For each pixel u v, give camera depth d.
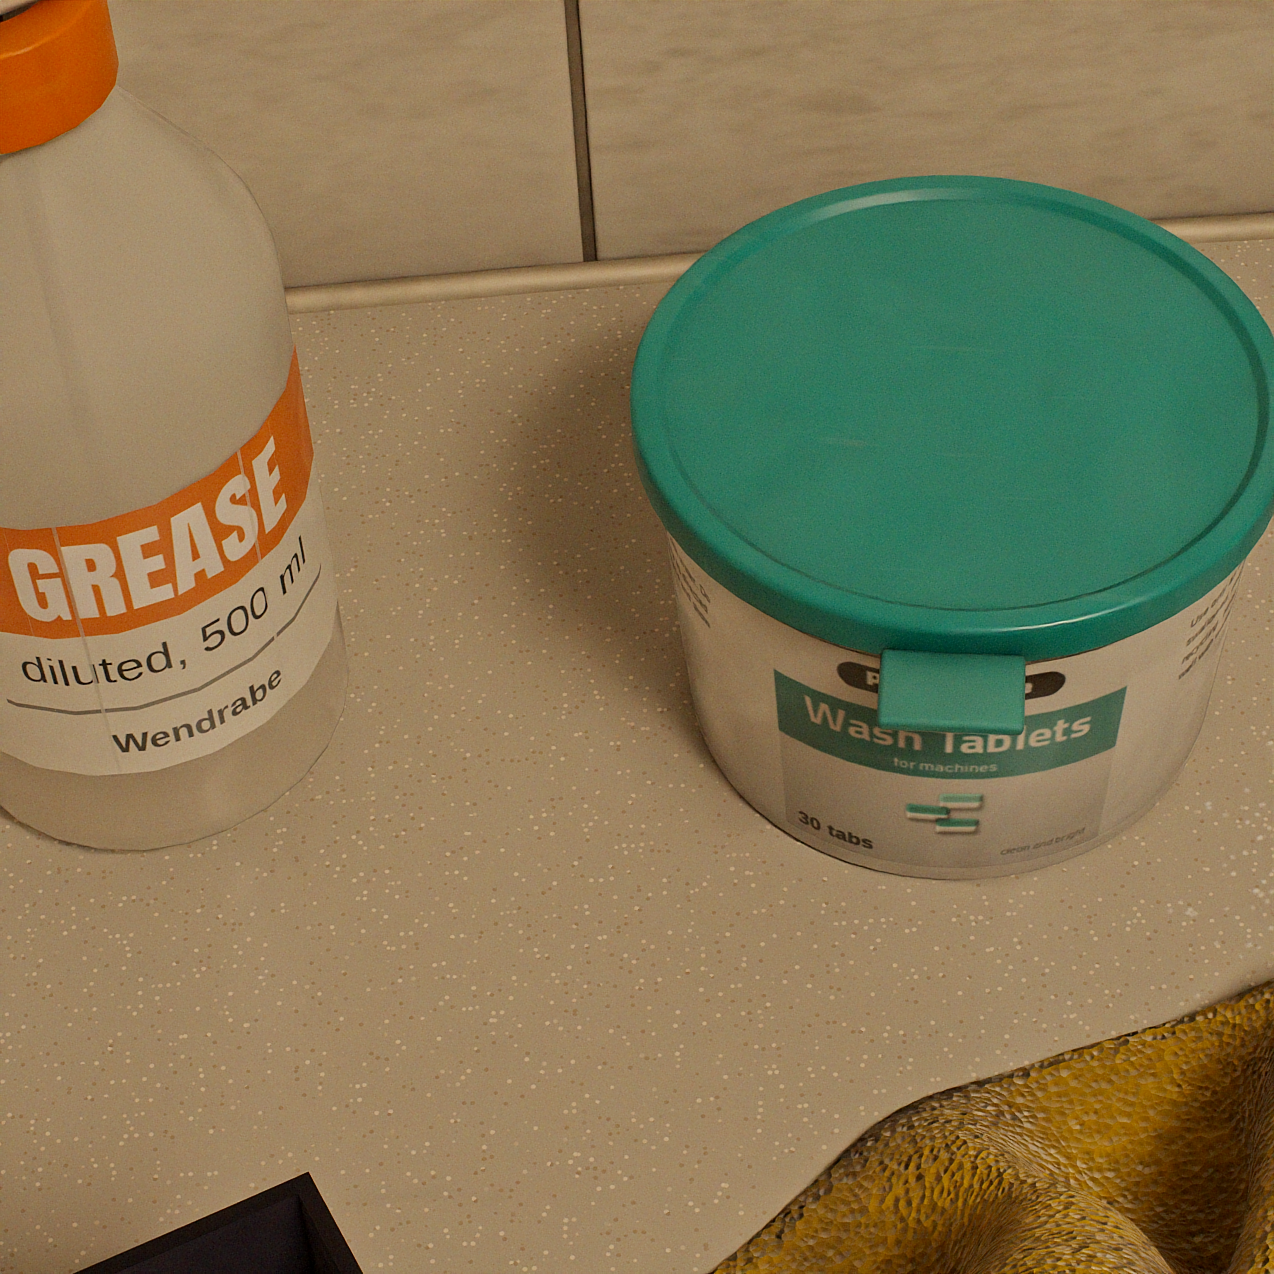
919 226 0.589
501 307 0.704
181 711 0.562
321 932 0.579
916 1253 0.517
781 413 0.553
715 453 0.547
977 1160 0.519
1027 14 0.663
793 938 0.573
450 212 0.694
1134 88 0.681
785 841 0.590
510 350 0.693
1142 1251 0.472
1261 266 0.703
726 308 0.574
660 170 0.691
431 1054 0.558
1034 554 0.526
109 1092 0.555
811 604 0.519
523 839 0.593
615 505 0.656
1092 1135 0.536
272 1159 0.543
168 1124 0.549
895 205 0.594
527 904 0.582
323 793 0.604
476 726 0.614
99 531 0.521
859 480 0.540
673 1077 0.552
